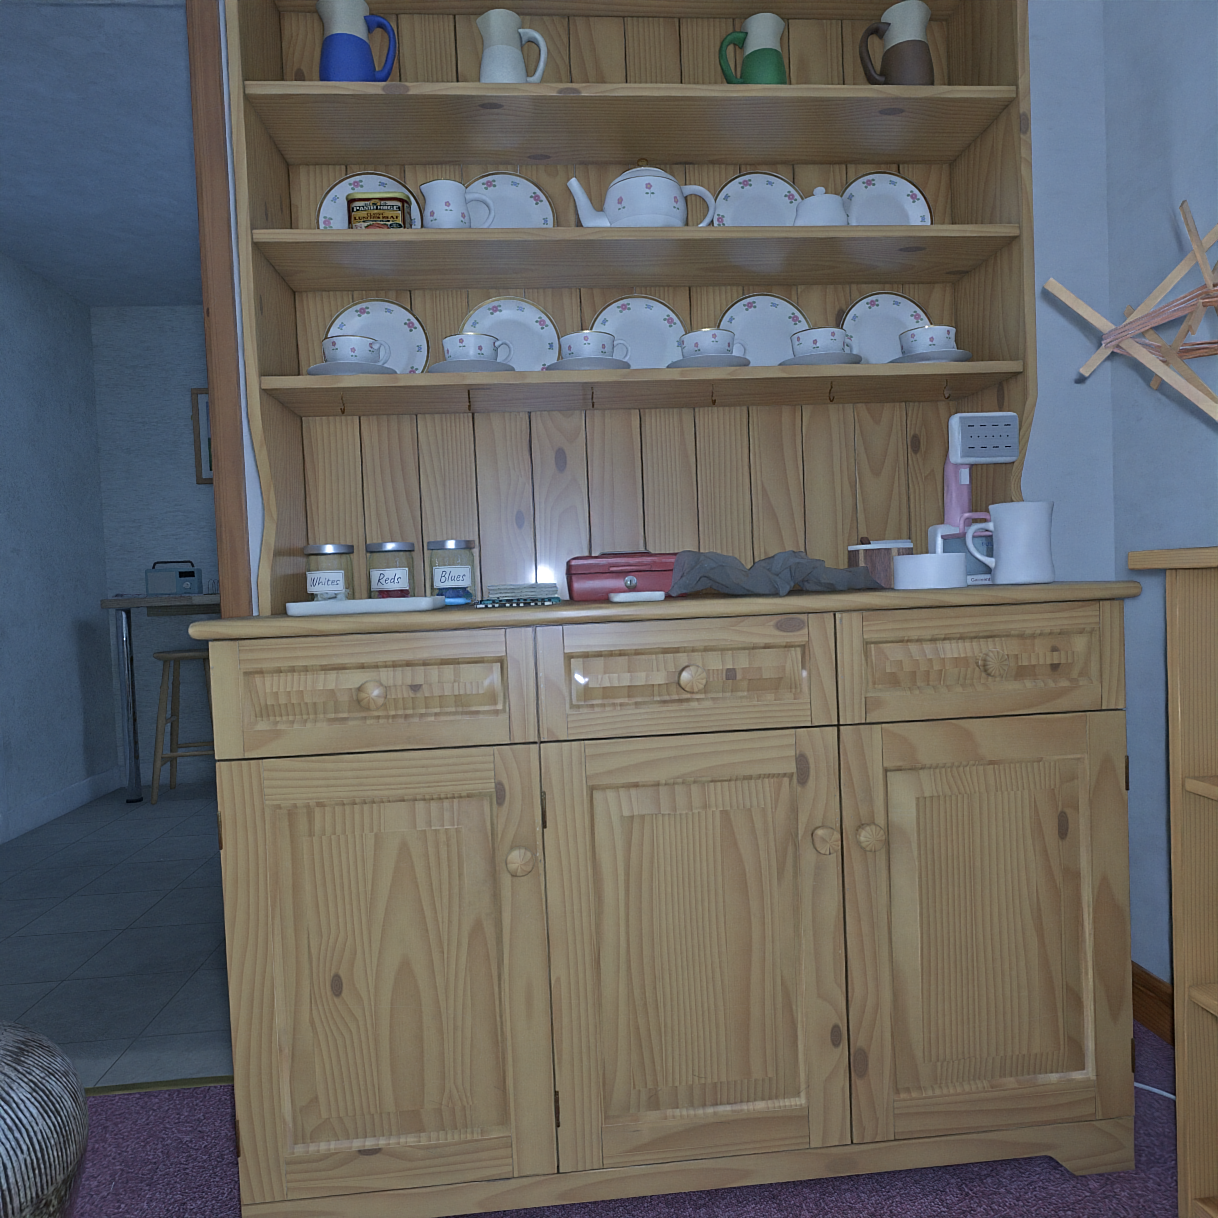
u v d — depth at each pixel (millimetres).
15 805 3325
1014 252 1390
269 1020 1125
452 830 1138
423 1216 1154
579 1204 1216
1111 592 1185
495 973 1156
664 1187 1181
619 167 1531
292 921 1129
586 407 1514
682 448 1556
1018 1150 1223
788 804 1183
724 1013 1178
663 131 1423
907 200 1563
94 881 2731
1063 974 1219
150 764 4138
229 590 1514
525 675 1139
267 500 1328
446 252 1343
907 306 1568
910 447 1592
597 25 1520
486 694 1138
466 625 1114
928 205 1559
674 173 1540
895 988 1204
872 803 1185
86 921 2388
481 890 1149
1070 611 1201
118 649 3766
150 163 2761
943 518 1601
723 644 1161
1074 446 1654
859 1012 1193
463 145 1441
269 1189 1131
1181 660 1078
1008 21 1378
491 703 1143
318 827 1126
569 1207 1211
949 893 1200
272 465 1321
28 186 2878
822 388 1440
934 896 1198
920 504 1597
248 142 1274
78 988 1972
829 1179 1245
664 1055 1172
